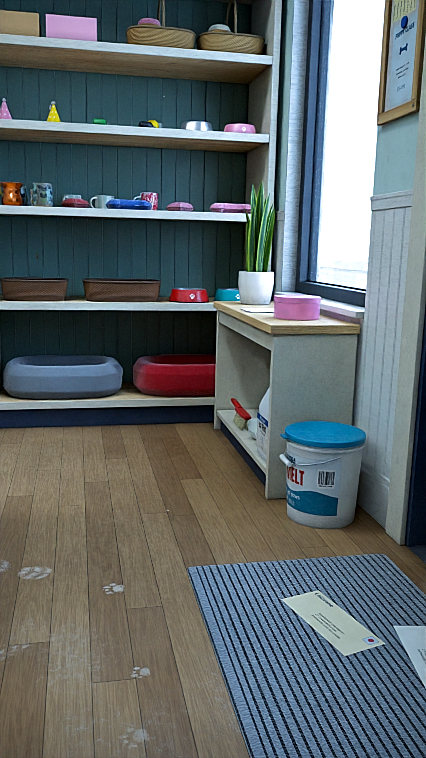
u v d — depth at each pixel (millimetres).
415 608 1537
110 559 1759
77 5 3039
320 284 2738
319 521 1979
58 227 3213
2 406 2932
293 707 1196
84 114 3136
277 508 2131
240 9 3177
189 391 3109
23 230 3185
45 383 2972
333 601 1559
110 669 1305
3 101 2776
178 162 3261
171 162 3255
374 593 1600
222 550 1827
